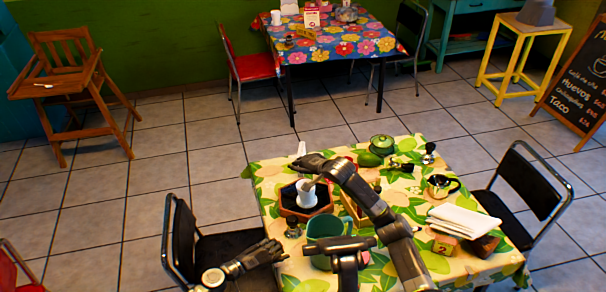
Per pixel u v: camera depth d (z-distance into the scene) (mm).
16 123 3083
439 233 1499
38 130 3170
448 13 3398
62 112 3449
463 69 3878
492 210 1936
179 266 1399
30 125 3123
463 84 3664
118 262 2284
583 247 2262
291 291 1334
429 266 1391
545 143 2981
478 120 3230
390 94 3570
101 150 3087
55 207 2633
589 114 2787
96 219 2542
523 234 1821
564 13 3538
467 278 1386
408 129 3167
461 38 3883
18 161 3016
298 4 3406
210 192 2699
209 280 1191
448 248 1384
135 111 3283
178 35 3344
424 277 1132
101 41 3224
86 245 2384
